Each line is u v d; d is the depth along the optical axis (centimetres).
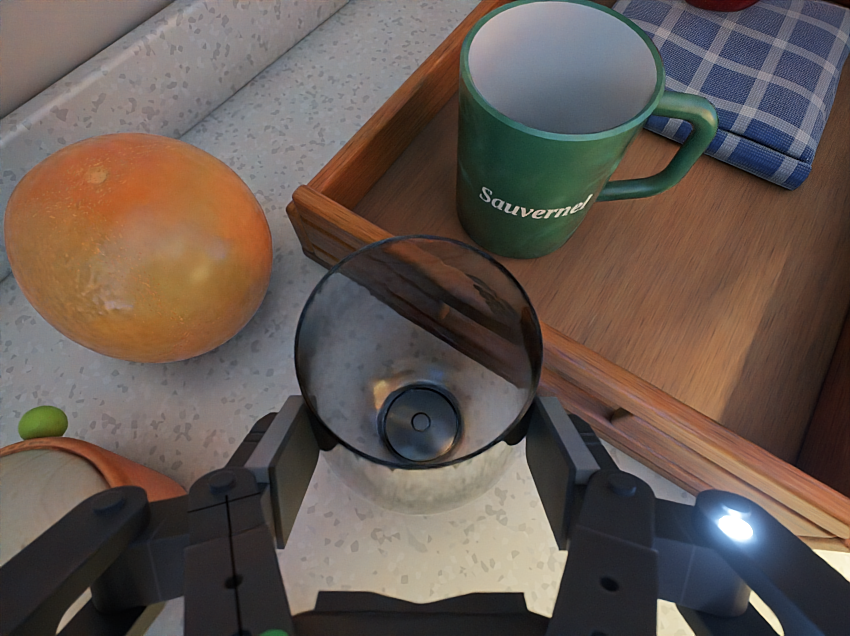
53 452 15.4
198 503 8.3
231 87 30.5
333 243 22.0
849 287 24.8
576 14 19.7
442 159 28.1
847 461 18.4
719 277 25.0
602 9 19.2
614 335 23.7
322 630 6.1
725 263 25.3
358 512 21.1
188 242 16.9
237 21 28.2
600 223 26.3
